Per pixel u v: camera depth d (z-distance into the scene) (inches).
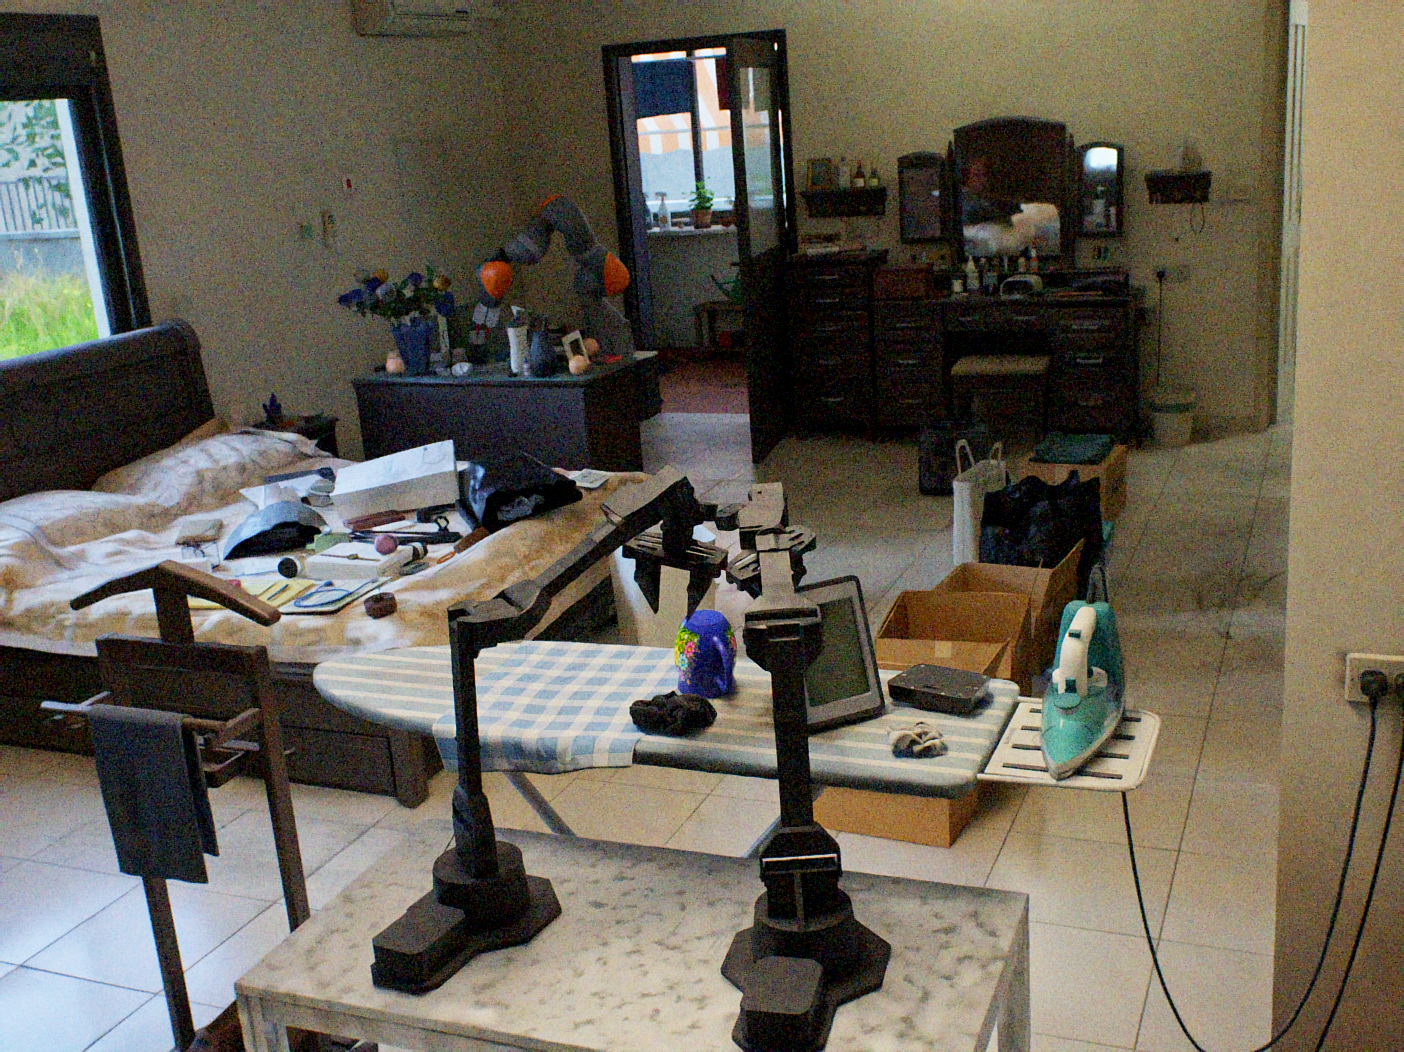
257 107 263.17
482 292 246.60
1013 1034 81.26
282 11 268.21
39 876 150.98
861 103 308.22
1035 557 201.11
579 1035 70.42
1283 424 300.45
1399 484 84.12
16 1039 123.46
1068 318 281.74
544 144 338.32
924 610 179.30
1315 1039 95.45
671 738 86.61
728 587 224.96
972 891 80.44
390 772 161.17
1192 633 193.05
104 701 108.18
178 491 211.84
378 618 160.59
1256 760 156.60
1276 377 297.98
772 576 78.29
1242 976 119.72
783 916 73.29
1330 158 80.79
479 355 258.15
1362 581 86.38
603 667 98.36
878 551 237.15
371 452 252.46
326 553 179.29
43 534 189.06
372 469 208.73
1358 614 86.99
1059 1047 112.62
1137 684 178.29
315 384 281.26
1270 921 127.08
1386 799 89.40
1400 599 85.85
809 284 306.74
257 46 262.50
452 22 305.20
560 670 98.39
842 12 304.46
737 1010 71.45
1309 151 81.08
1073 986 120.04
